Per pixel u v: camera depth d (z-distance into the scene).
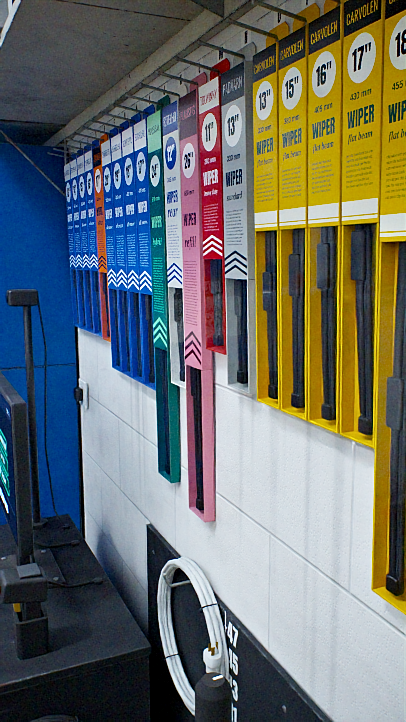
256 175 0.918
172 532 1.429
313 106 0.779
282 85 0.836
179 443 1.343
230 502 1.146
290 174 0.838
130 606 1.776
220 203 1.032
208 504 1.197
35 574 1.247
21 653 1.256
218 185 1.032
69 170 1.921
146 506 1.585
